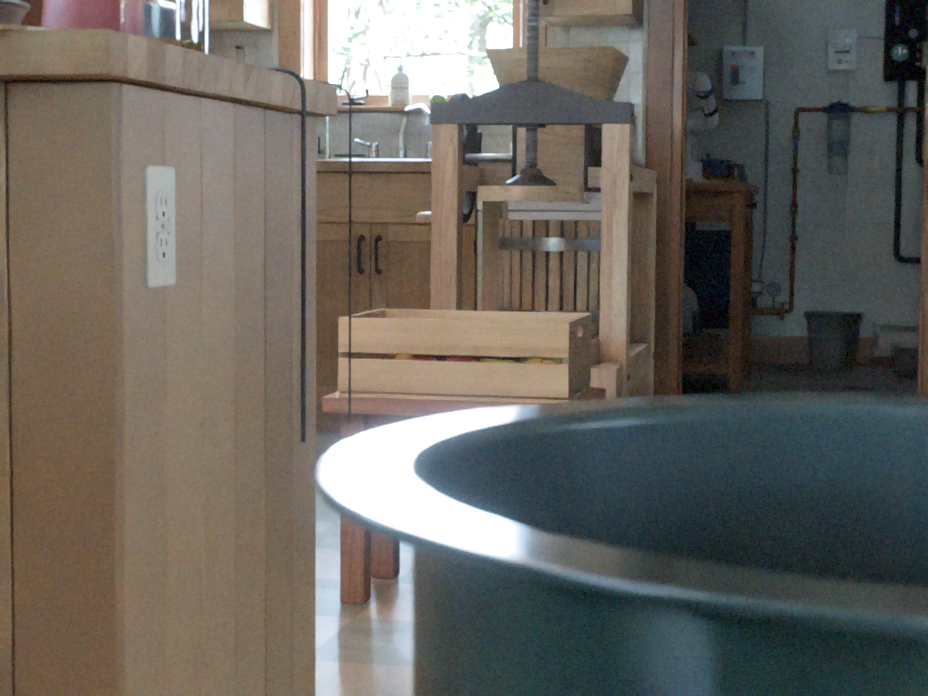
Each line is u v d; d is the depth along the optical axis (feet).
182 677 5.699
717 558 1.511
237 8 19.721
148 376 5.352
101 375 5.125
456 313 11.504
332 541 12.850
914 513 1.532
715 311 26.960
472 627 0.975
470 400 10.543
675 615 0.844
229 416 6.084
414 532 0.896
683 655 0.842
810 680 0.804
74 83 5.072
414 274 18.589
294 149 6.739
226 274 6.018
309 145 6.929
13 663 5.268
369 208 18.614
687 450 1.490
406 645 9.826
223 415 6.023
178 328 5.588
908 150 27.296
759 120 27.744
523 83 12.987
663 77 19.781
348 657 9.555
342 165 18.579
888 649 0.786
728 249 26.773
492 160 14.461
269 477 6.536
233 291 6.092
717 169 26.685
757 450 1.515
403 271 18.612
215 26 20.345
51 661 5.230
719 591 0.763
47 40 4.869
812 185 27.648
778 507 1.524
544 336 10.415
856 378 25.582
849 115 27.182
